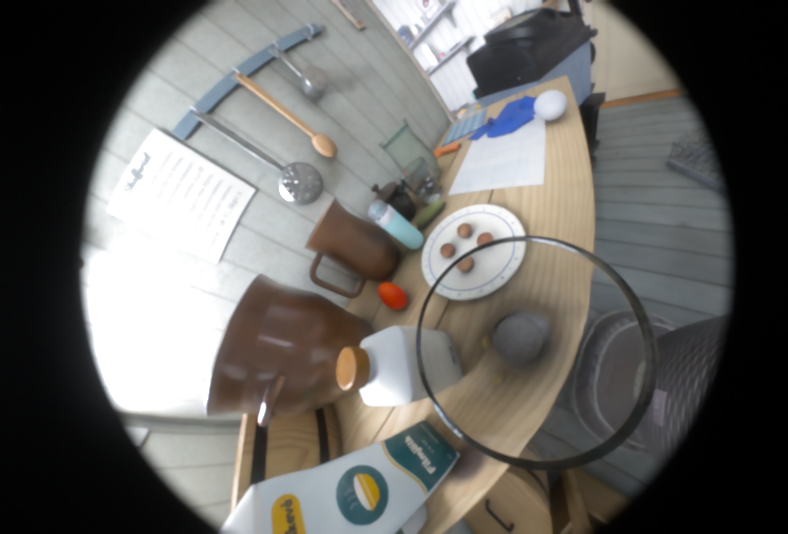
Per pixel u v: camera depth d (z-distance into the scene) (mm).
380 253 299
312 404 150
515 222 180
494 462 86
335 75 261
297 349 150
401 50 336
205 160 158
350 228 262
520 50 266
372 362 101
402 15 627
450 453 108
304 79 201
